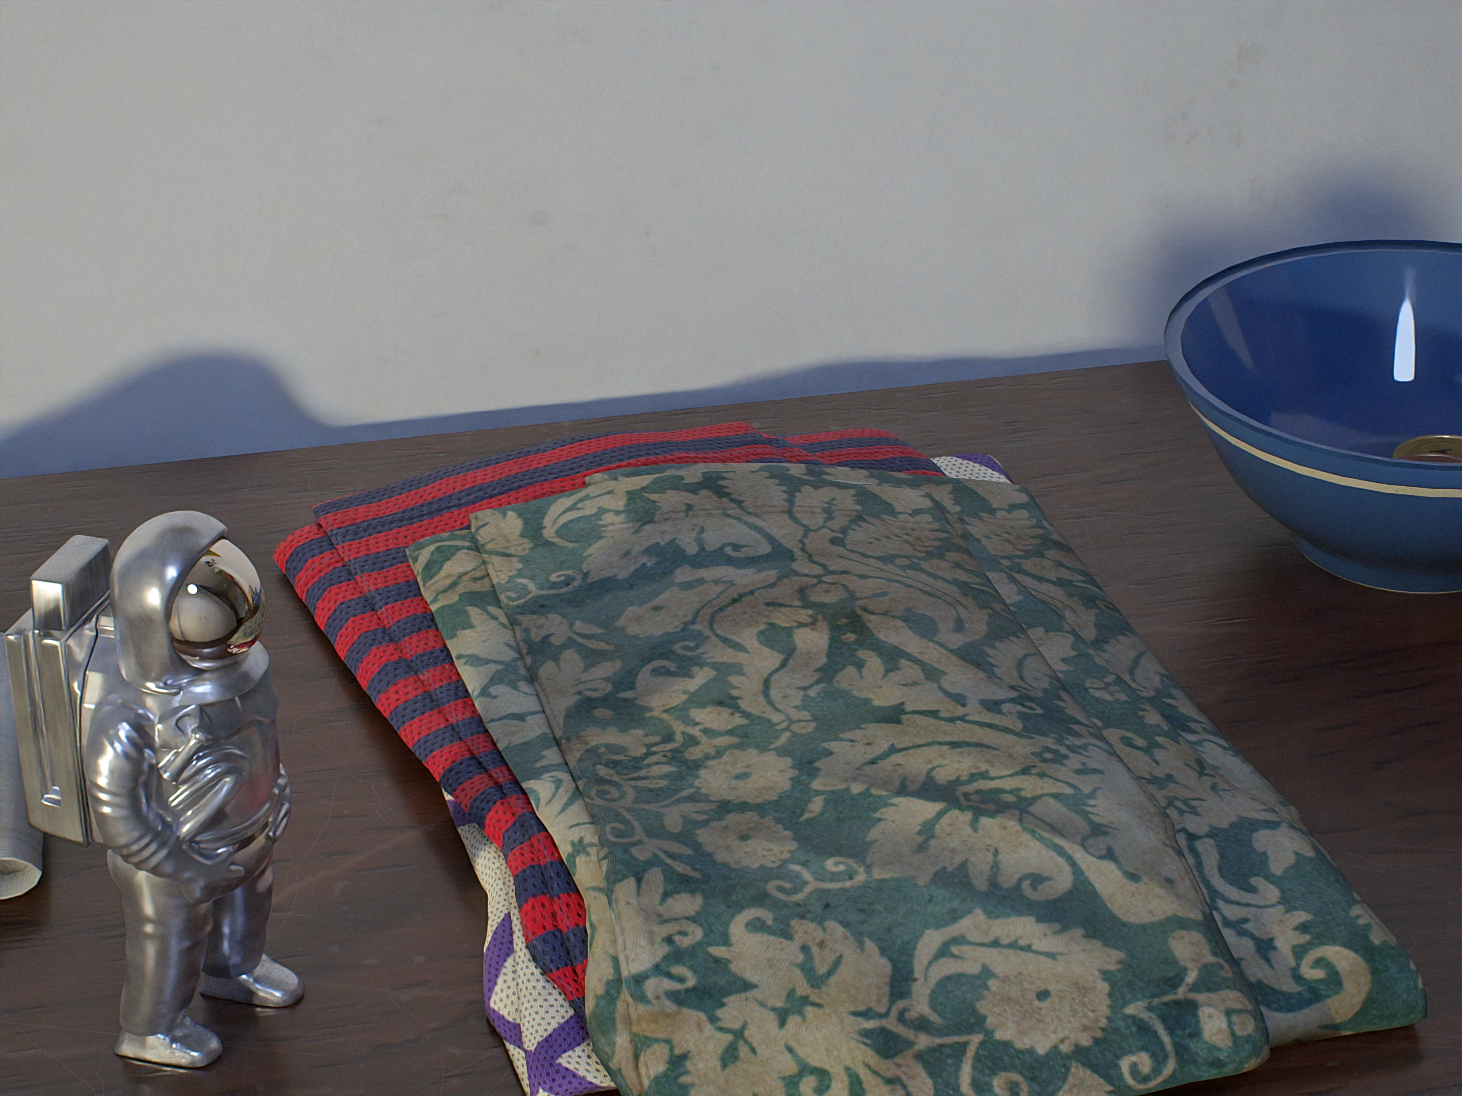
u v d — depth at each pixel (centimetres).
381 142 79.7
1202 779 64.8
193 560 55.5
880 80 81.4
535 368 83.2
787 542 70.5
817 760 63.0
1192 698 69.7
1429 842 65.0
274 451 79.9
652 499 72.1
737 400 84.7
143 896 57.7
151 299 80.4
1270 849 62.3
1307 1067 59.0
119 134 78.3
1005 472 78.1
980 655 66.8
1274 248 85.7
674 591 68.7
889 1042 57.1
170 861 56.6
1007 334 85.3
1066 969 58.4
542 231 81.5
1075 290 85.1
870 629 67.2
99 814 56.1
